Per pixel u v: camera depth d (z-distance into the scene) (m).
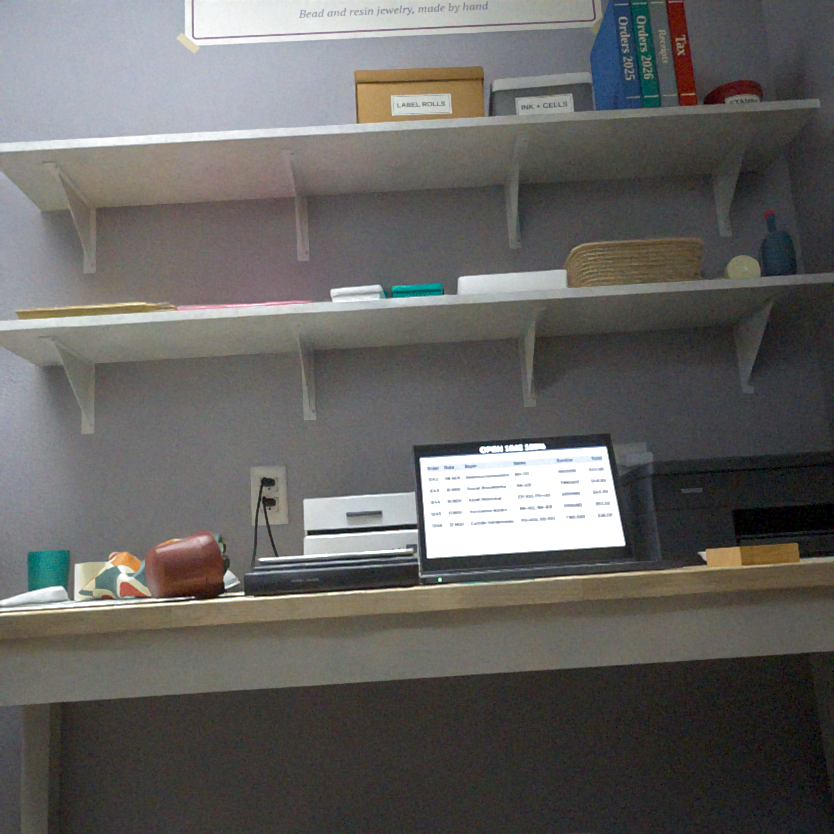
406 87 1.518
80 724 1.509
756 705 1.522
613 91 1.574
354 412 1.620
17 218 1.691
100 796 1.486
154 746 1.503
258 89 1.749
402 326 1.518
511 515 1.257
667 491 1.224
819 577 0.926
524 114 1.523
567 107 1.522
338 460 1.602
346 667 0.940
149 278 1.669
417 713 1.516
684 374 1.639
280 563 1.025
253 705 1.517
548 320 1.539
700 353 1.647
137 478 1.593
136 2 1.785
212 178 1.602
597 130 1.515
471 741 1.508
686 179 1.716
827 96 1.553
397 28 1.776
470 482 1.284
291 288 1.667
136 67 1.756
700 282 1.422
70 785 1.489
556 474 1.289
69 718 1.511
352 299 1.432
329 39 1.772
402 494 1.375
